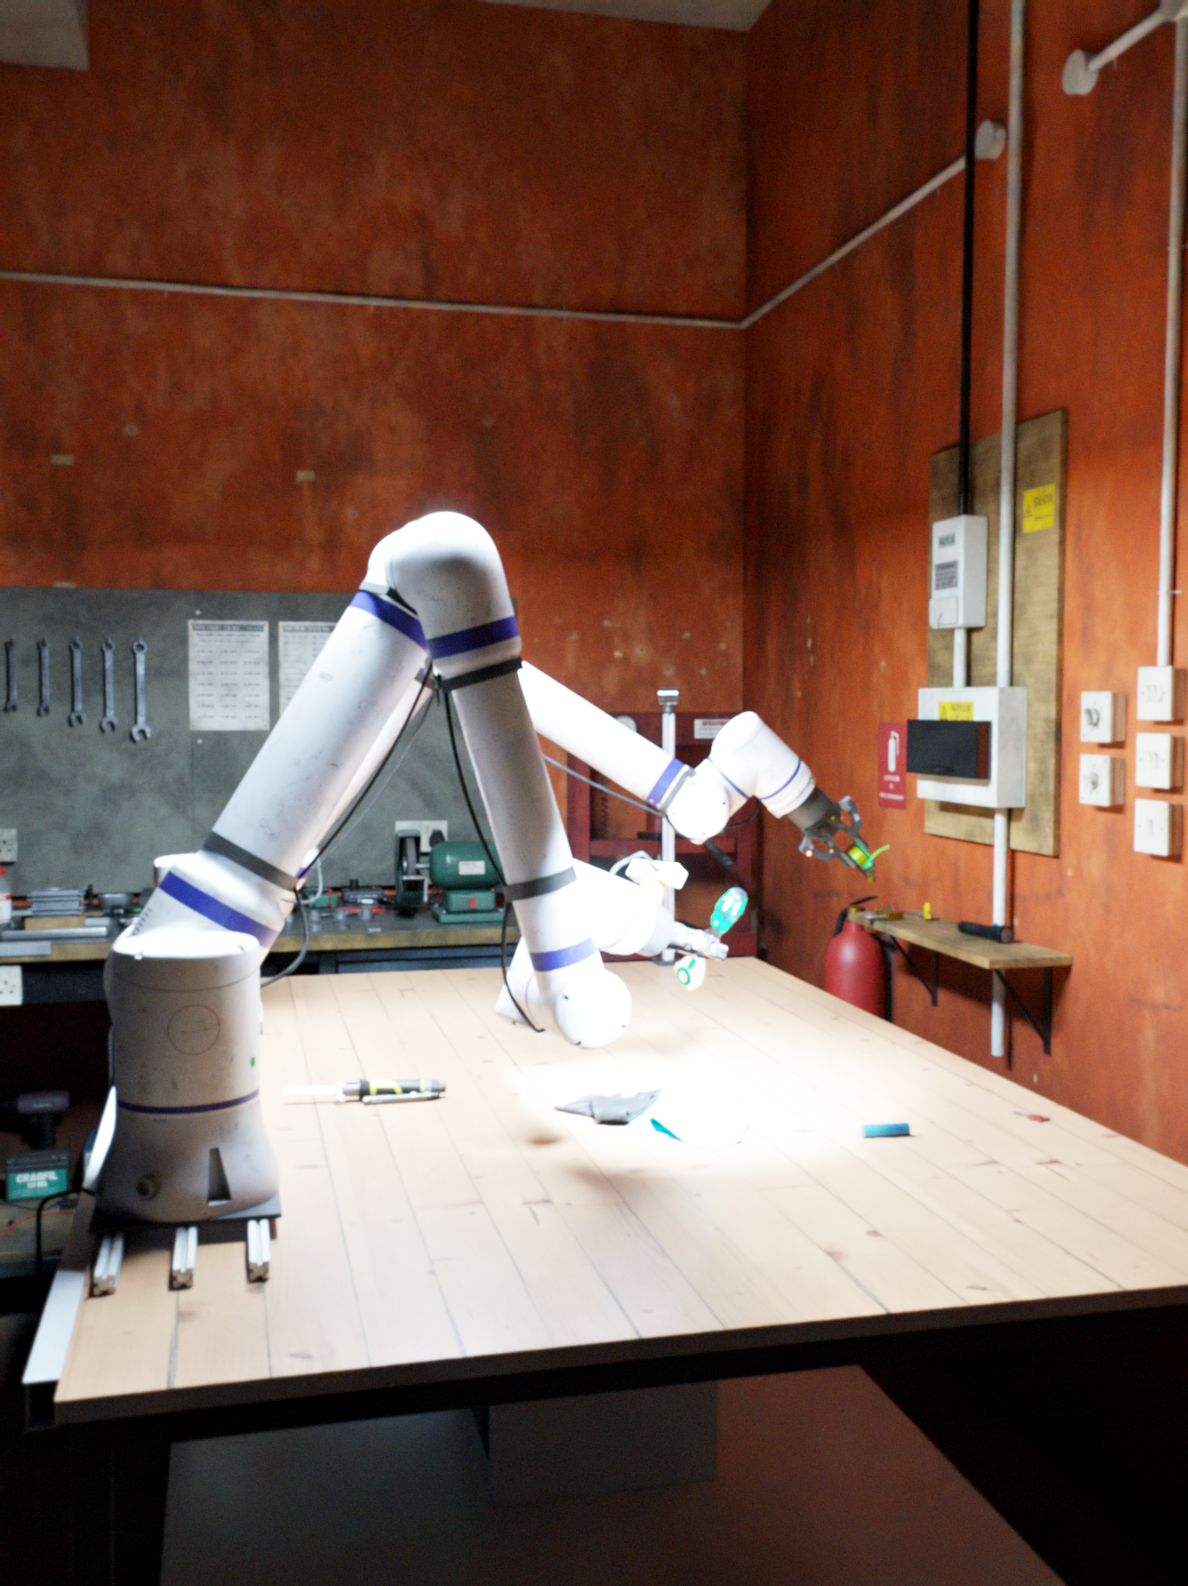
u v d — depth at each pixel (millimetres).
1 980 3360
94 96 3946
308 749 1836
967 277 3001
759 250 4279
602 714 2492
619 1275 1500
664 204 4325
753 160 4320
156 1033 1591
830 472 3796
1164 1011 2472
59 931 3430
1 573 3953
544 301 4257
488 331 4224
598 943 2013
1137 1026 2546
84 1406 1242
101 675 3985
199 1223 1587
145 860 4038
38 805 3965
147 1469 2817
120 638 3992
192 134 4008
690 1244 1586
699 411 4384
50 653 3952
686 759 4433
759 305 4284
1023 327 2880
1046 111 2796
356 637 1860
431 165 4162
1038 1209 1701
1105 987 2636
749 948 4177
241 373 4070
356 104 4105
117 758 4006
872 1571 2095
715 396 4393
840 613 3744
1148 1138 2521
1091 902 2674
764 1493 2297
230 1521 2221
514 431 4257
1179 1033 2434
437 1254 1557
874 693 3553
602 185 4279
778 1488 2312
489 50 4183
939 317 3214
